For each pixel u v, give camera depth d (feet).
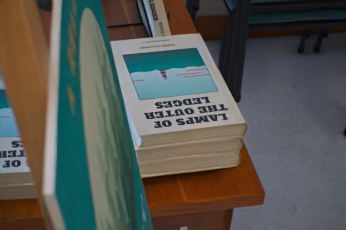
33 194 4.152
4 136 4.202
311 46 9.774
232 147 4.227
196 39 4.646
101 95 2.318
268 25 7.530
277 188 7.910
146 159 4.131
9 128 4.251
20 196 4.146
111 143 2.378
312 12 7.512
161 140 4.069
